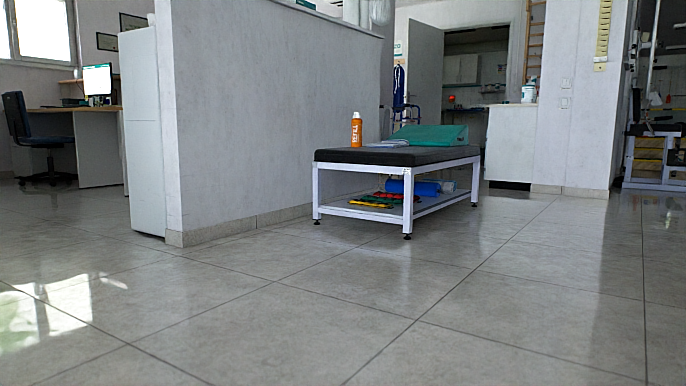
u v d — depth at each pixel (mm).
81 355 1164
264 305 1493
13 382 1040
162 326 1333
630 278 1786
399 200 2663
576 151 3811
